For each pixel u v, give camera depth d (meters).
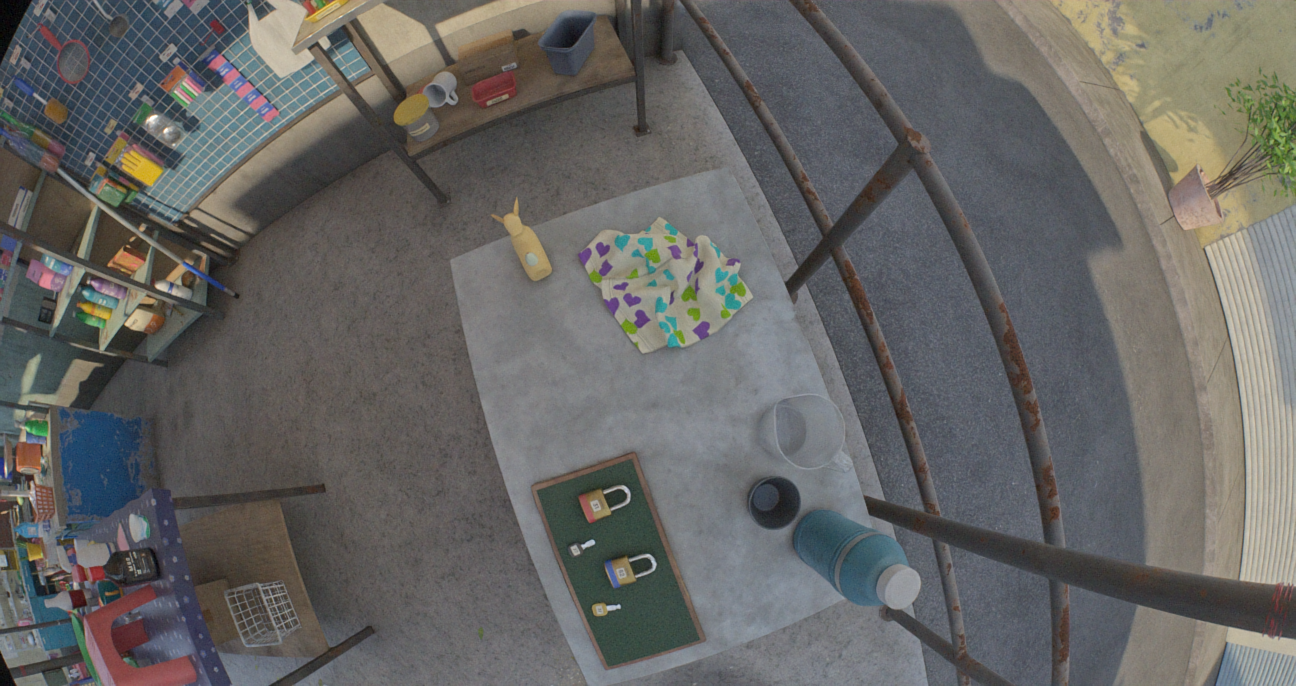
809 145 1.458
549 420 0.706
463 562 1.167
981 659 1.108
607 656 0.621
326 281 1.324
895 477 1.245
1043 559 0.370
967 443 1.267
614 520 0.666
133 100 0.371
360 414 1.239
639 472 0.683
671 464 0.698
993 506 1.226
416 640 1.102
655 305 0.711
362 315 1.302
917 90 1.557
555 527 0.661
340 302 1.310
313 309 1.303
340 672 1.044
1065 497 1.228
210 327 1.277
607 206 0.779
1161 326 1.401
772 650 1.137
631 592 0.644
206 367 1.242
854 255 1.378
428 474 1.214
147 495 0.438
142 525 0.402
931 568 1.187
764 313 0.747
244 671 0.970
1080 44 1.721
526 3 1.068
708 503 0.687
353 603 1.111
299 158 1.171
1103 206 1.518
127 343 1.141
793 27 1.599
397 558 1.156
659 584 0.648
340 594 1.113
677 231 0.767
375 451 1.219
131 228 0.631
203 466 1.156
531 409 0.709
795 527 0.682
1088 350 1.348
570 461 0.695
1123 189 1.570
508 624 1.134
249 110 0.797
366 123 1.231
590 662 0.629
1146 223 1.511
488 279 0.749
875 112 1.510
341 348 1.279
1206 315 1.306
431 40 1.043
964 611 1.153
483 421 1.250
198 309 1.111
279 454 1.196
